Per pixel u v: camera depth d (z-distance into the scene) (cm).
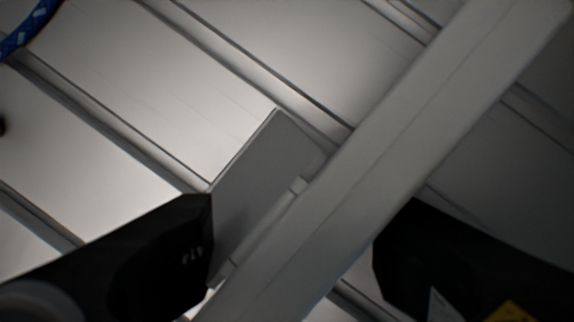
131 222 12.3
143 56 20.2
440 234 11.3
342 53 19.7
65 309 6.6
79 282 9.2
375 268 14.4
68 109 20.6
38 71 21.7
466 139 19.7
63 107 20.6
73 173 20.7
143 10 20.1
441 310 10.9
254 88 20.0
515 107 20.6
